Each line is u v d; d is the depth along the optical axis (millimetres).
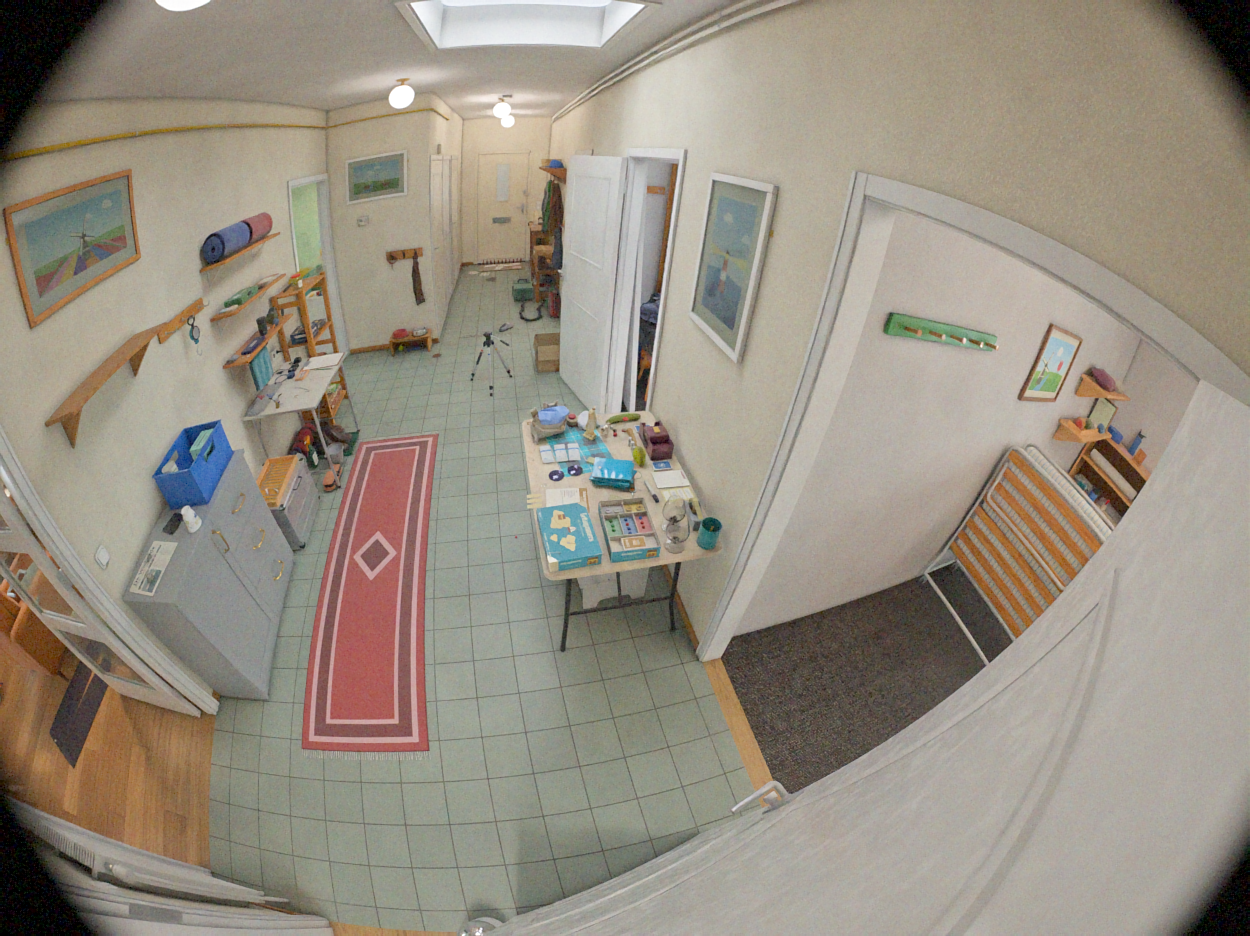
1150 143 167
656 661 2079
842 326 1022
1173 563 99
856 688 1999
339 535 2380
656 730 1797
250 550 1631
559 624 2182
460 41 1549
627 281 2888
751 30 962
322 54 1090
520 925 689
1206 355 199
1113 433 2257
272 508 2001
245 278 1958
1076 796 66
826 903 147
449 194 4955
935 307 1182
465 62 1966
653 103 1872
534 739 1696
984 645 2189
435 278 4265
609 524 1701
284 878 840
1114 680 99
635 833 1412
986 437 1795
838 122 803
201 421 1621
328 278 3600
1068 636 202
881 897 115
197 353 1486
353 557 2278
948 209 601
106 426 834
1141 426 2058
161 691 1033
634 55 1971
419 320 4333
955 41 398
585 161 2693
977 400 1573
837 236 915
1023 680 230
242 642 1394
